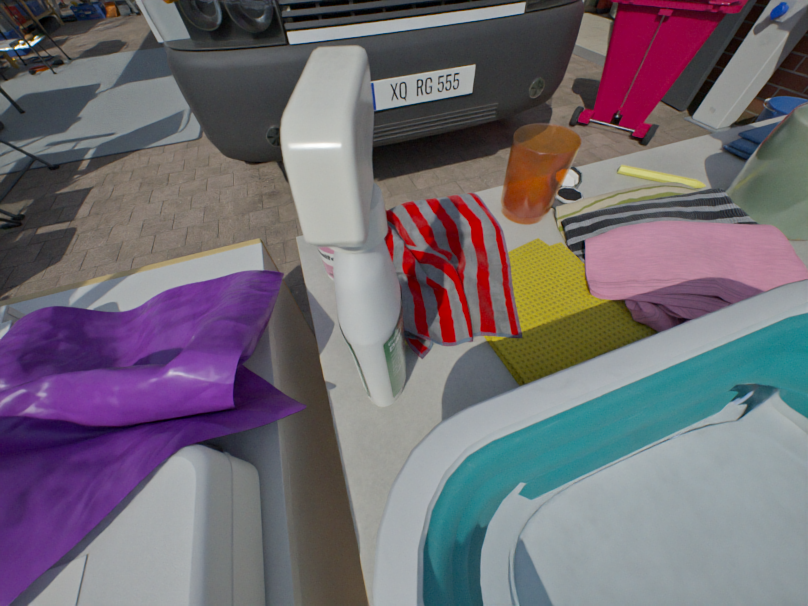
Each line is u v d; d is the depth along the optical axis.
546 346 0.300
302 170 0.097
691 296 0.304
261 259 0.375
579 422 0.174
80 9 4.975
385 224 0.149
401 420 0.273
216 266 0.370
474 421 0.157
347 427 0.271
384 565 0.124
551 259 0.371
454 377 0.296
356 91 0.105
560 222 0.420
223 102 1.215
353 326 0.170
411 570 0.123
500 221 0.435
